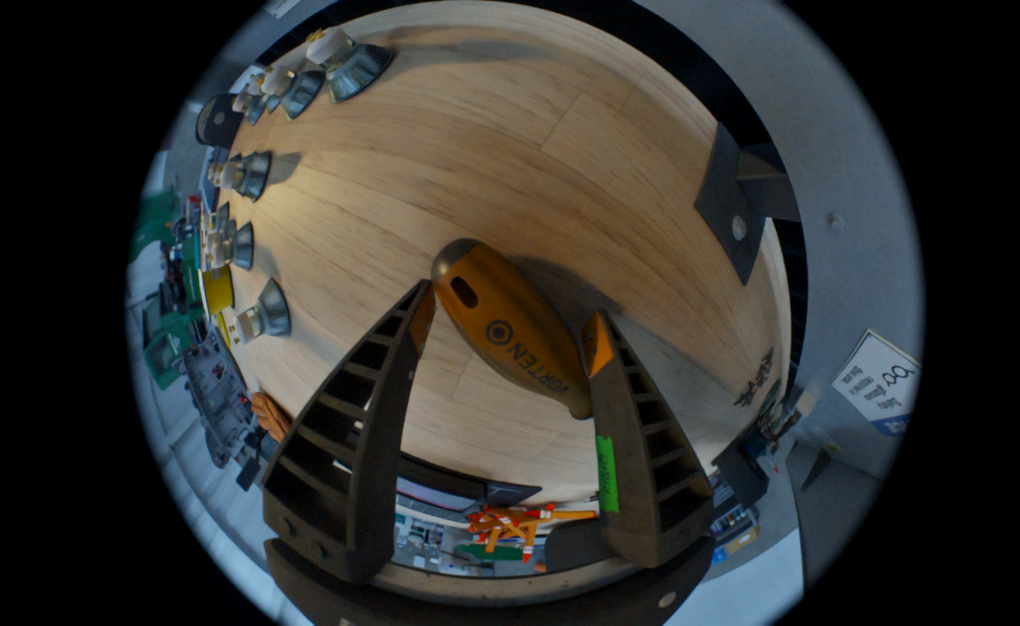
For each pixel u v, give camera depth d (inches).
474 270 2.21
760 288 3.83
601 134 2.52
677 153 2.57
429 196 2.77
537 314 2.43
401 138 2.29
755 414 8.83
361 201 2.61
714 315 3.96
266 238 2.25
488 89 2.10
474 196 2.84
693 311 3.84
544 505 7.55
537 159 2.69
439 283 2.26
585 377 3.11
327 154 2.03
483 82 2.02
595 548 6.90
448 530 11.95
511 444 4.93
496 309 2.24
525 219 3.03
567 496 7.15
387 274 3.15
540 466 5.55
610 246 3.25
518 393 4.22
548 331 2.47
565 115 2.38
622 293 3.56
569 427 4.80
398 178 2.58
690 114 2.11
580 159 2.70
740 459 7.54
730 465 8.16
